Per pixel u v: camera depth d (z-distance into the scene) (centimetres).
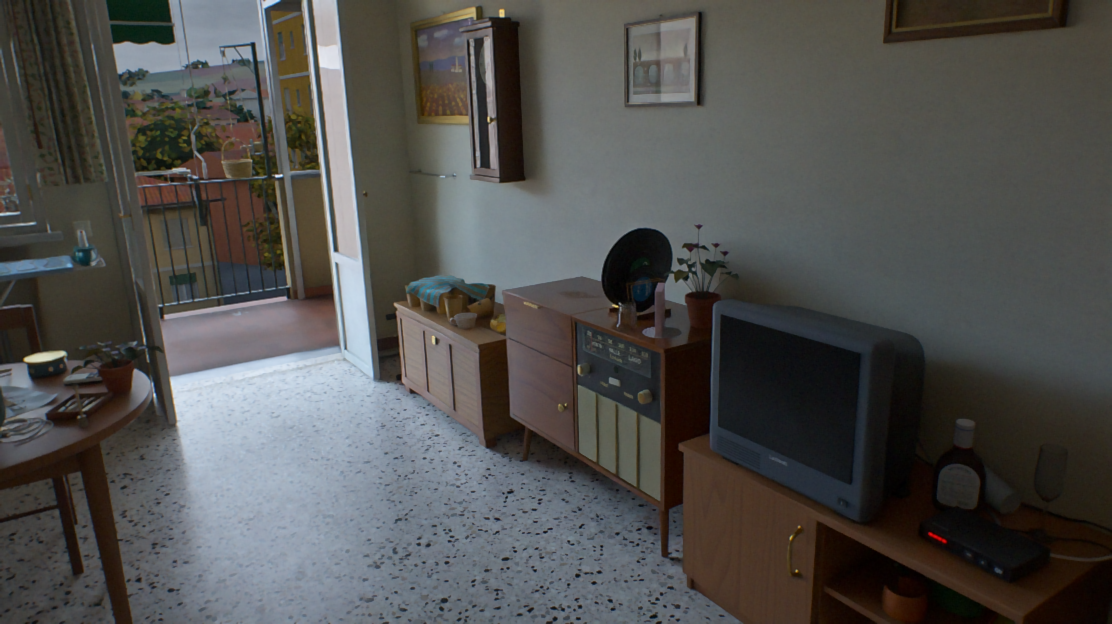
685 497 236.3
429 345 383.9
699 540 234.1
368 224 476.3
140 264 364.7
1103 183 168.7
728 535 222.7
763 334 197.8
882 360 172.5
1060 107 173.2
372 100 462.3
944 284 203.0
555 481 318.2
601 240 326.9
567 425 294.8
